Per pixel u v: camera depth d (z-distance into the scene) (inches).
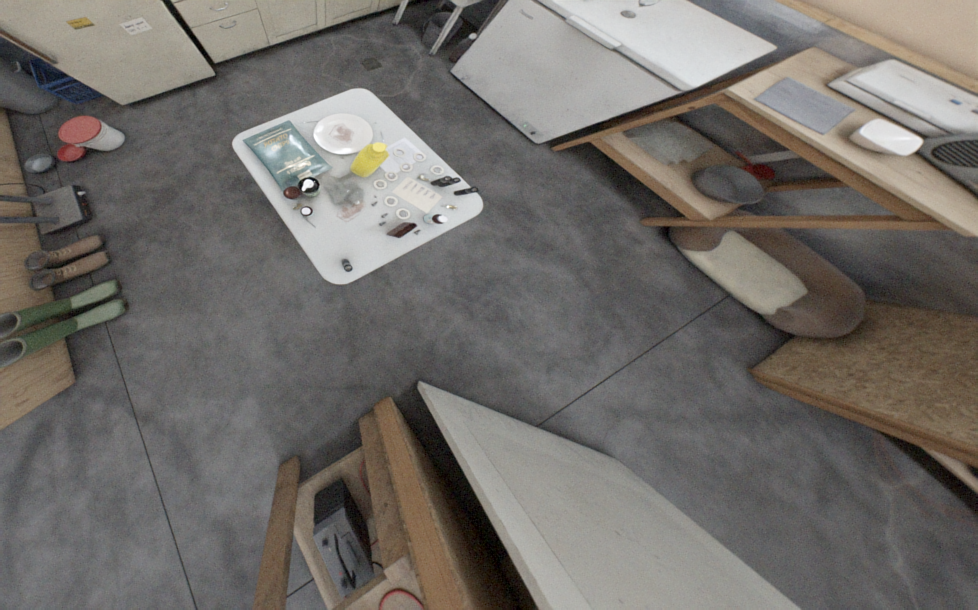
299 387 50.65
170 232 62.86
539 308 55.69
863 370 44.18
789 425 47.76
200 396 50.23
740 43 43.25
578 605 21.65
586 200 65.10
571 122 59.04
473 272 58.66
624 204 64.60
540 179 67.45
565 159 69.67
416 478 33.99
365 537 37.82
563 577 23.44
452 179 33.82
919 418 37.23
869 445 46.58
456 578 24.46
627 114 68.87
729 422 48.00
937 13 34.72
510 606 33.11
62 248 58.36
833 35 40.64
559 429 47.83
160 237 62.40
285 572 31.44
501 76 66.88
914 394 39.45
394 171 38.93
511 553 24.87
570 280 57.82
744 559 41.38
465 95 78.47
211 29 67.50
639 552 28.51
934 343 43.63
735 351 52.33
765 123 38.79
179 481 45.54
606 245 60.74
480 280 57.99
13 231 58.24
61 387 48.57
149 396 50.30
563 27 49.63
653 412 48.67
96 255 58.62
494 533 42.74
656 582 25.76
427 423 48.33
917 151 34.13
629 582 24.89
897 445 46.55
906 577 40.50
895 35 37.57
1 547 42.62
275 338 53.93
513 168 68.76
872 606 39.40
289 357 52.60
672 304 55.76
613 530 30.30
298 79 81.54
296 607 39.86
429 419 48.56
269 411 49.24
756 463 45.78
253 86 80.59
